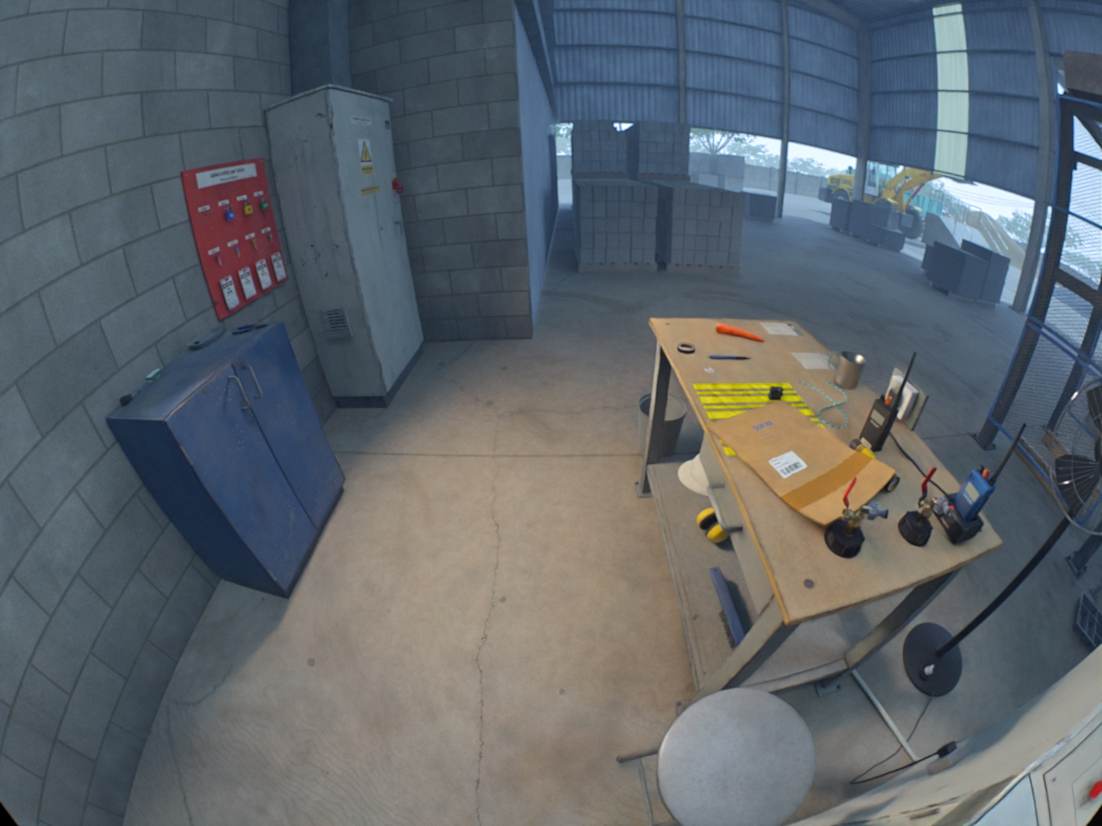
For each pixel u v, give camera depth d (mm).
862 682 857
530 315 3087
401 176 2481
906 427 775
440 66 2043
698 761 436
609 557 1467
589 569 1426
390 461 1983
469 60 2027
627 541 1526
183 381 951
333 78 1553
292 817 578
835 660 835
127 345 892
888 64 6635
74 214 555
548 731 925
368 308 2071
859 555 515
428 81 2101
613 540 1535
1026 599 802
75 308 641
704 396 934
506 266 2856
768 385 965
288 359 1351
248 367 1086
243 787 606
